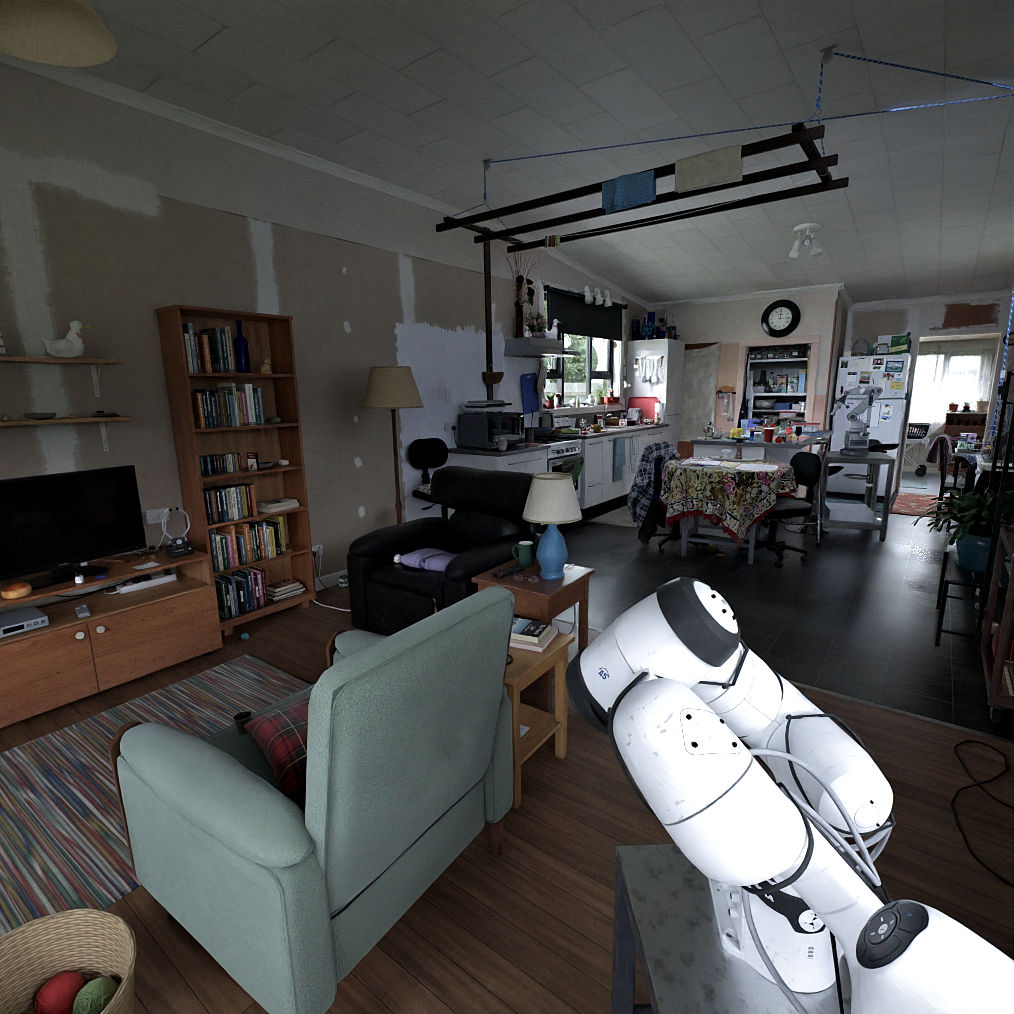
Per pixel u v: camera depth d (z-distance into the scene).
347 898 1.183
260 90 2.833
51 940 1.332
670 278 6.669
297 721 1.488
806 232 5.017
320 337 3.871
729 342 7.375
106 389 2.913
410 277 4.448
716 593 0.615
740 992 0.787
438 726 1.280
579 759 2.175
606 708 0.619
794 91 2.921
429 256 4.583
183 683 2.781
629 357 7.601
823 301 6.666
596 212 3.330
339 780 1.063
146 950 1.453
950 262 5.647
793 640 3.161
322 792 1.052
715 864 0.497
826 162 2.618
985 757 2.150
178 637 2.880
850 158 3.799
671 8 2.266
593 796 1.976
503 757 1.643
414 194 4.324
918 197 4.310
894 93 2.957
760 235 5.221
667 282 6.833
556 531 2.529
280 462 3.578
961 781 2.023
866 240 5.202
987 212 4.499
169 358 3.045
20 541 2.473
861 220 4.777
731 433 5.386
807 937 0.782
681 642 0.586
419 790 1.285
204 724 2.433
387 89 2.842
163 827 1.299
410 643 1.152
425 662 1.183
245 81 2.749
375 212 4.116
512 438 5.083
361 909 1.256
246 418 3.278
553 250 5.883
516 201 4.564
